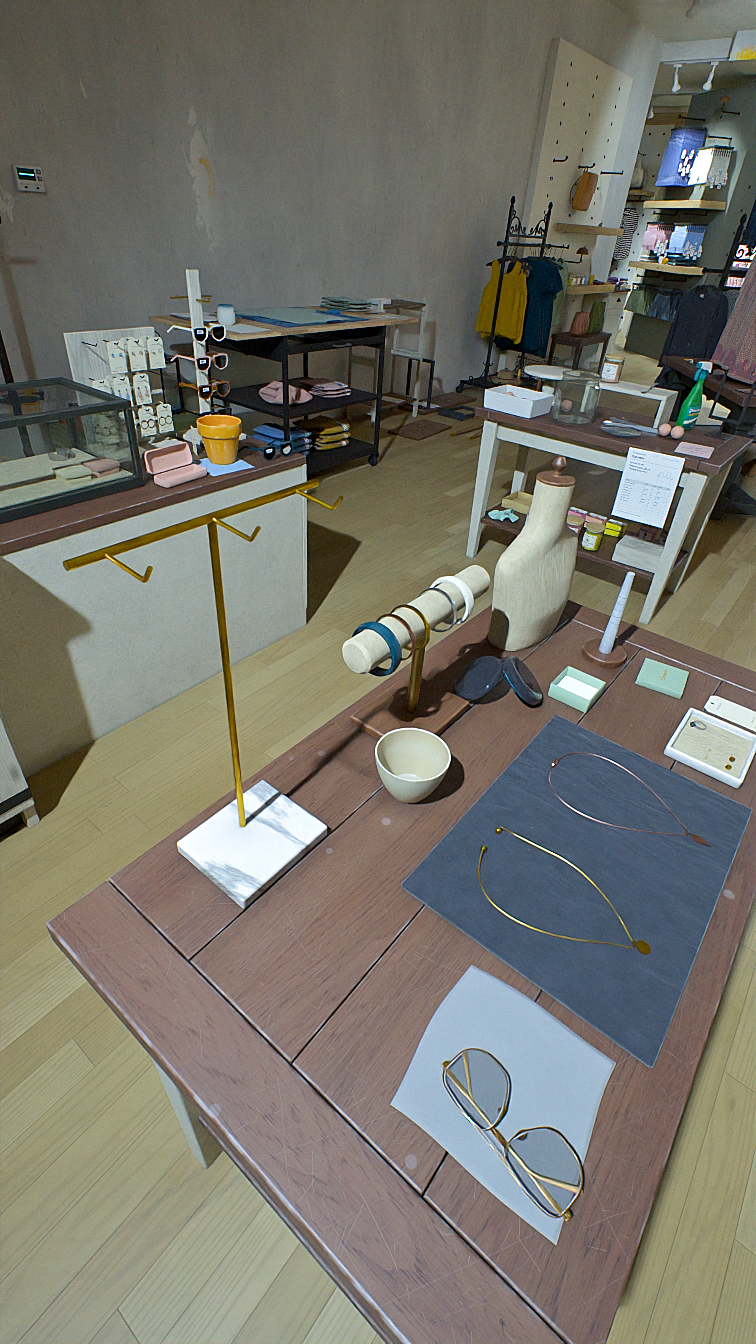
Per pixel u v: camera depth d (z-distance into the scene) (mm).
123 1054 1239
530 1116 544
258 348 3370
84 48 2868
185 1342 931
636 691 1068
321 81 3855
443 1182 503
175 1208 1054
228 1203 1064
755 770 925
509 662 993
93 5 2829
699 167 7574
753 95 7099
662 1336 968
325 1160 509
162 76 3164
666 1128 543
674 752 927
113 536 1705
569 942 672
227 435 1949
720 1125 1205
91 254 3246
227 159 3598
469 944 671
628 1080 572
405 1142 523
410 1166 510
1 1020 1276
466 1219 485
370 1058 573
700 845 792
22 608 1586
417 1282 454
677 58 6827
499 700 1023
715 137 7400
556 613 1149
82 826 1683
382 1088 554
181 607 2003
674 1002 626
